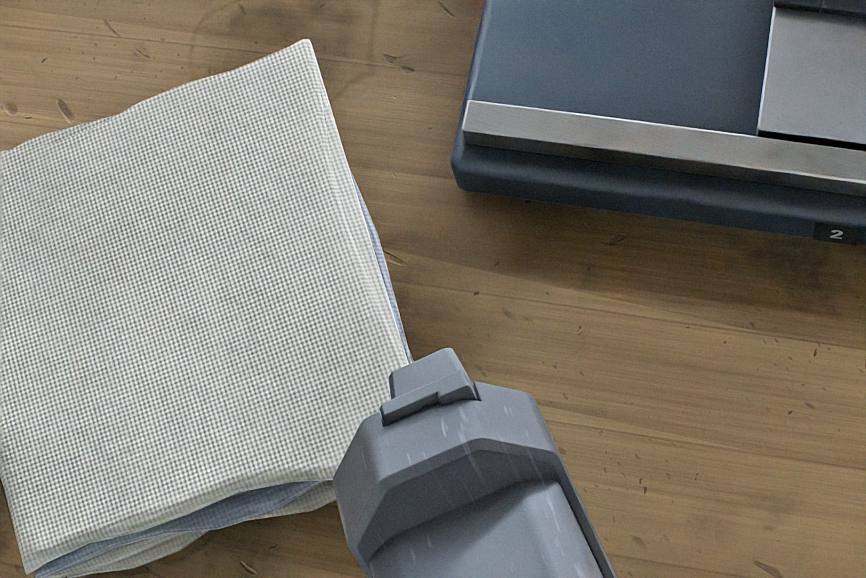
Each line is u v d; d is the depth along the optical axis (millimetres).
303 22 607
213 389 513
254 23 610
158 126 549
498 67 560
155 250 534
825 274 542
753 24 551
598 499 527
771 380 532
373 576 374
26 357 526
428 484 367
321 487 525
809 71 528
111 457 510
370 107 590
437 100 587
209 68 606
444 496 370
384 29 601
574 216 563
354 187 537
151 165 544
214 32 612
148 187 542
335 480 390
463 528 368
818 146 519
